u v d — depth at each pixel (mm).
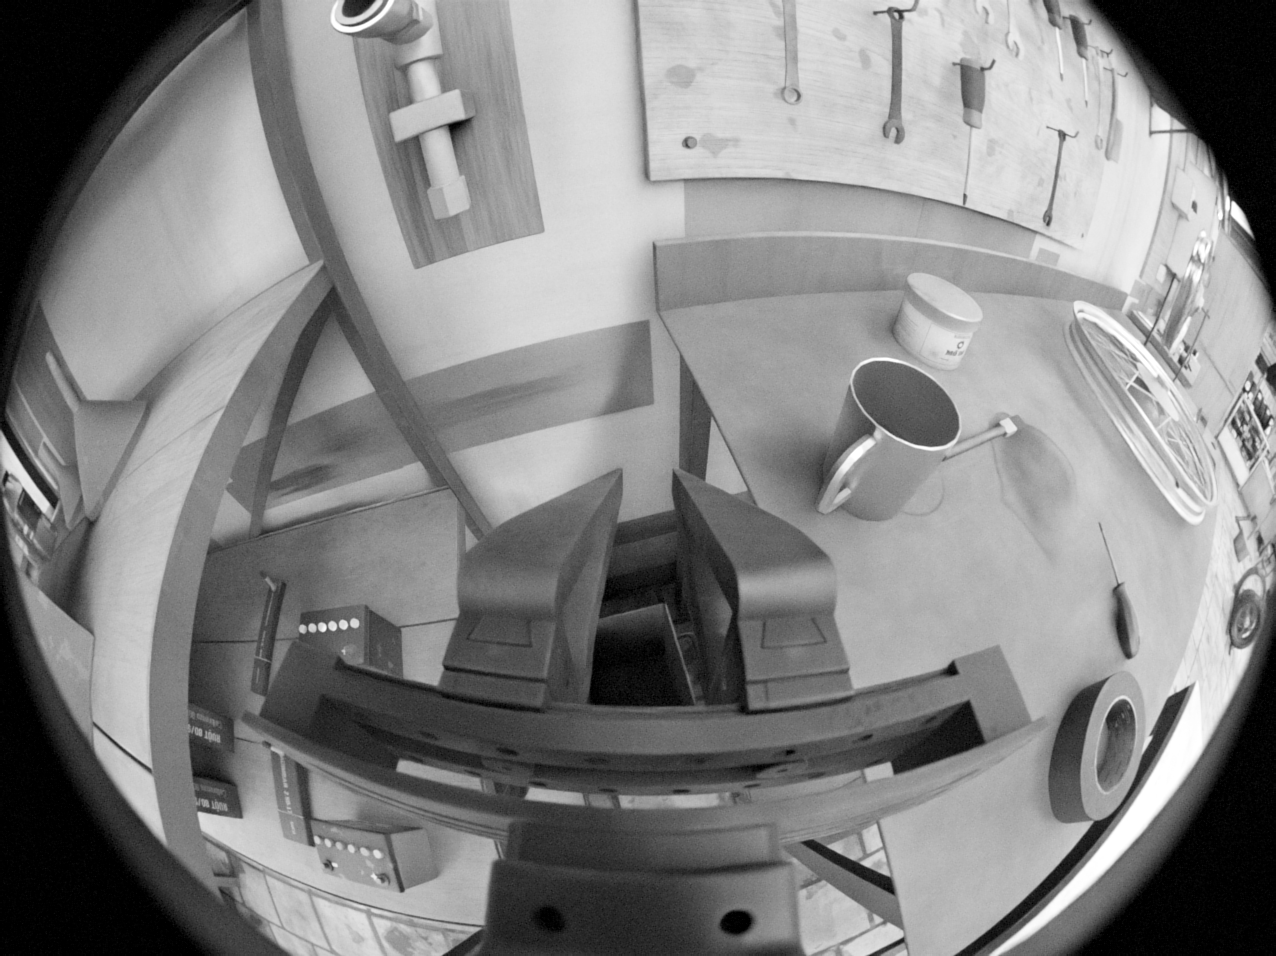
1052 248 458
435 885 249
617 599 1105
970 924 66
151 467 130
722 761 56
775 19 195
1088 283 489
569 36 208
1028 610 204
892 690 60
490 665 63
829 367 365
